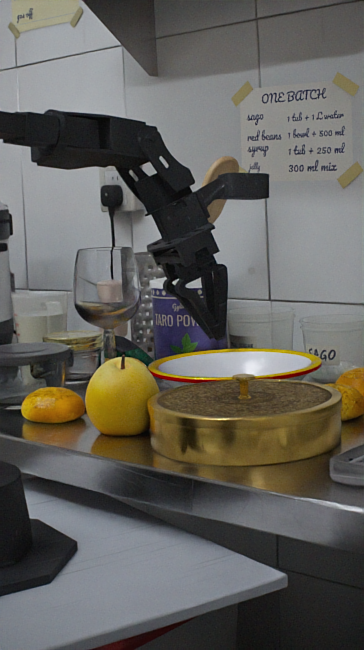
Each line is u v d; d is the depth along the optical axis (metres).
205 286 1.036
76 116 0.954
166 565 0.865
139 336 1.545
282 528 0.838
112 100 1.791
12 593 0.815
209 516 0.896
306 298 1.527
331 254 1.488
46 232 1.949
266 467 0.922
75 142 0.945
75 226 1.888
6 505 0.859
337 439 0.981
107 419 1.061
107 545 0.925
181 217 0.999
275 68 1.532
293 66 1.508
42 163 0.976
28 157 1.970
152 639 1.341
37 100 1.937
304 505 0.820
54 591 0.817
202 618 1.431
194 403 1.012
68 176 1.890
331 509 0.800
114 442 1.051
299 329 1.542
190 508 0.912
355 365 1.364
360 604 1.494
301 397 1.010
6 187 2.026
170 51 1.683
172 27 1.675
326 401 0.983
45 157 0.967
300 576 1.573
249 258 1.600
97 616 0.761
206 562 0.867
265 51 1.543
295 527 0.828
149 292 1.524
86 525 0.987
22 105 1.971
